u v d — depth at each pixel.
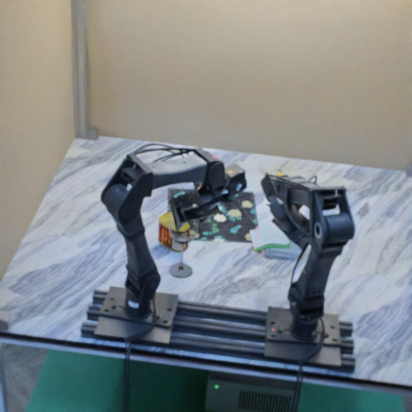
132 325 1.991
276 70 2.625
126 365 1.935
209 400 2.564
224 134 2.784
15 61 2.045
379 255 2.368
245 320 2.071
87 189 2.553
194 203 1.985
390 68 2.575
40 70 2.283
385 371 1.970
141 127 2.806
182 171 1.823
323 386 2.717
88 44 2.648
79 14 2.549
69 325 2.027
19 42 2.059
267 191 2.059
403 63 2.561
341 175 2.735
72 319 2.047
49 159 2.504
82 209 2.458
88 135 2.806
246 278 2.234
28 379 2.951
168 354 1.974
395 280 2.273
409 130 2.694
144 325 1.994
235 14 2.531
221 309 2.081
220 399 2.555
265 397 2.526
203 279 2.217
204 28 2.570
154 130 2.807
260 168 2.736
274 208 2.026
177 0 2.527
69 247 2.295
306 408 2.630
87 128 2.812
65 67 2.566
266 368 1.963
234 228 2.429
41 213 2.426
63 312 2.066
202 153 1.888
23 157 2.219
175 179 1.820
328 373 1.951
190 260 2.284
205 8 2.531
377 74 2.592
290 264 2.301
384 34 2.513
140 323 1.997
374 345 2.044
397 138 2.716
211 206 1.965
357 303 2.178
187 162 1.855
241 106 2.715
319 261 1.817
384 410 2.647
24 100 2.163
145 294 1.951
